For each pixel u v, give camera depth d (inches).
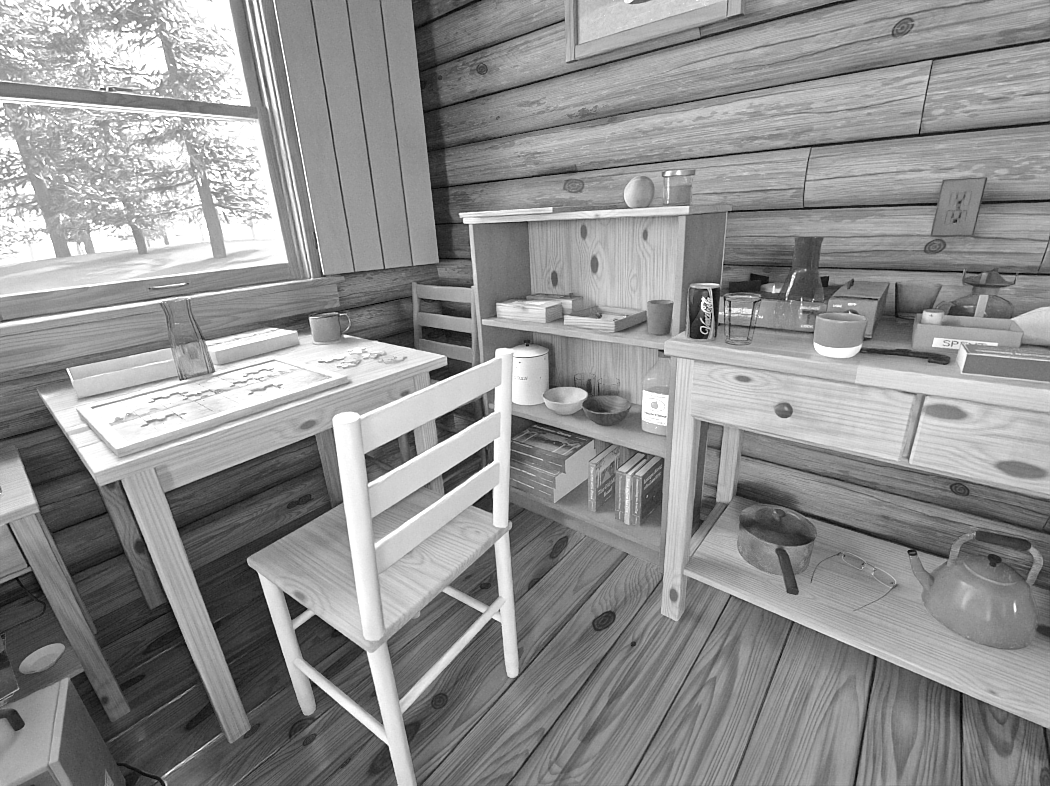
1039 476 28.63
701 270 49.79
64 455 51.68
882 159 43.67
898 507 51.27
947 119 40.32
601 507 66.48
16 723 29.92
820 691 43.29
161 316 55.71
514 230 68.06
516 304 63.92
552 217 53.18
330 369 48.46
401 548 30.36
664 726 41.22
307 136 62.09
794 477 57.64
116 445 31.99
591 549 63.64
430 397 28.94
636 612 53.30
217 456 37.02
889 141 43.52
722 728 40.75
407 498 45.20
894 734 39.29
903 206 44.80
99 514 55.97
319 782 38.33
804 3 44.32
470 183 78.30
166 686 47.18
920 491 49.62
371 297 78.08
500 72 66.87
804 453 55.81
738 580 47.42
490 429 35.37
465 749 40.30
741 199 52.36
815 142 47.00
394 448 85.88
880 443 33.67
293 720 43.38
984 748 37.72
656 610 53.35
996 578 38.71
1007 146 38.31
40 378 49.74
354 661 49.09
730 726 40.87
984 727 39.24
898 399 32.22
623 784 37.14
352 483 25.21
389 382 45.89
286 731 42.43
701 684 44.70
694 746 39.50
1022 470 29.08
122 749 41.37
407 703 33.98
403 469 28.63
